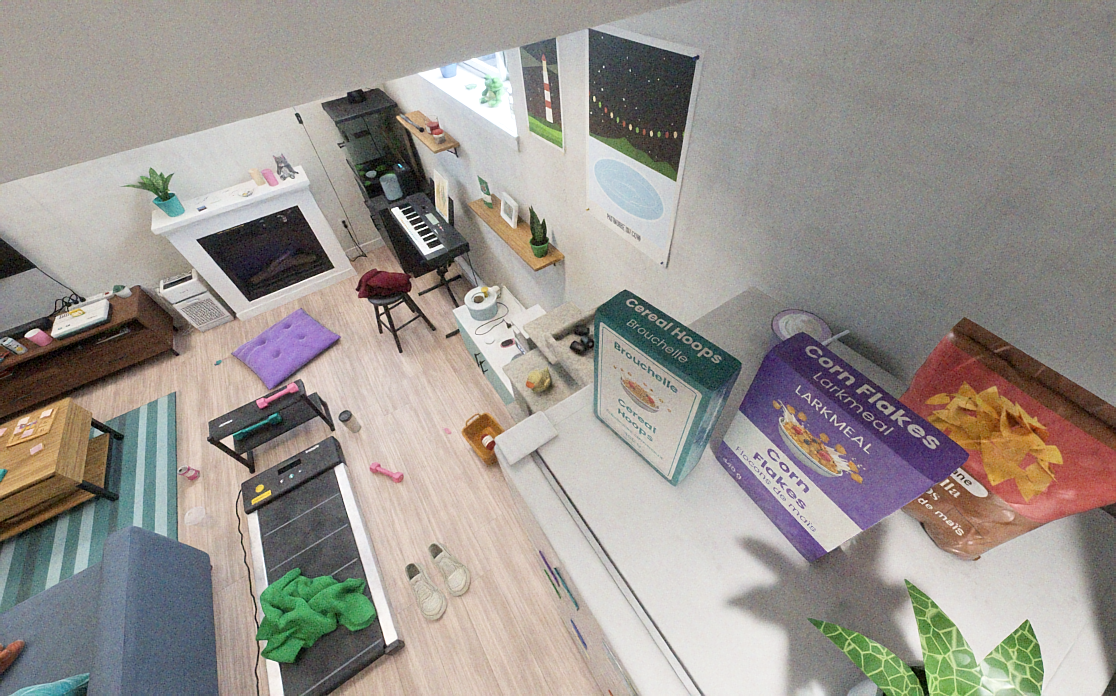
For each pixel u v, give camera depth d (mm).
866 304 808
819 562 585
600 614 568
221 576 2184
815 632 534
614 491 672
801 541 577
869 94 653
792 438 508
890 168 674
